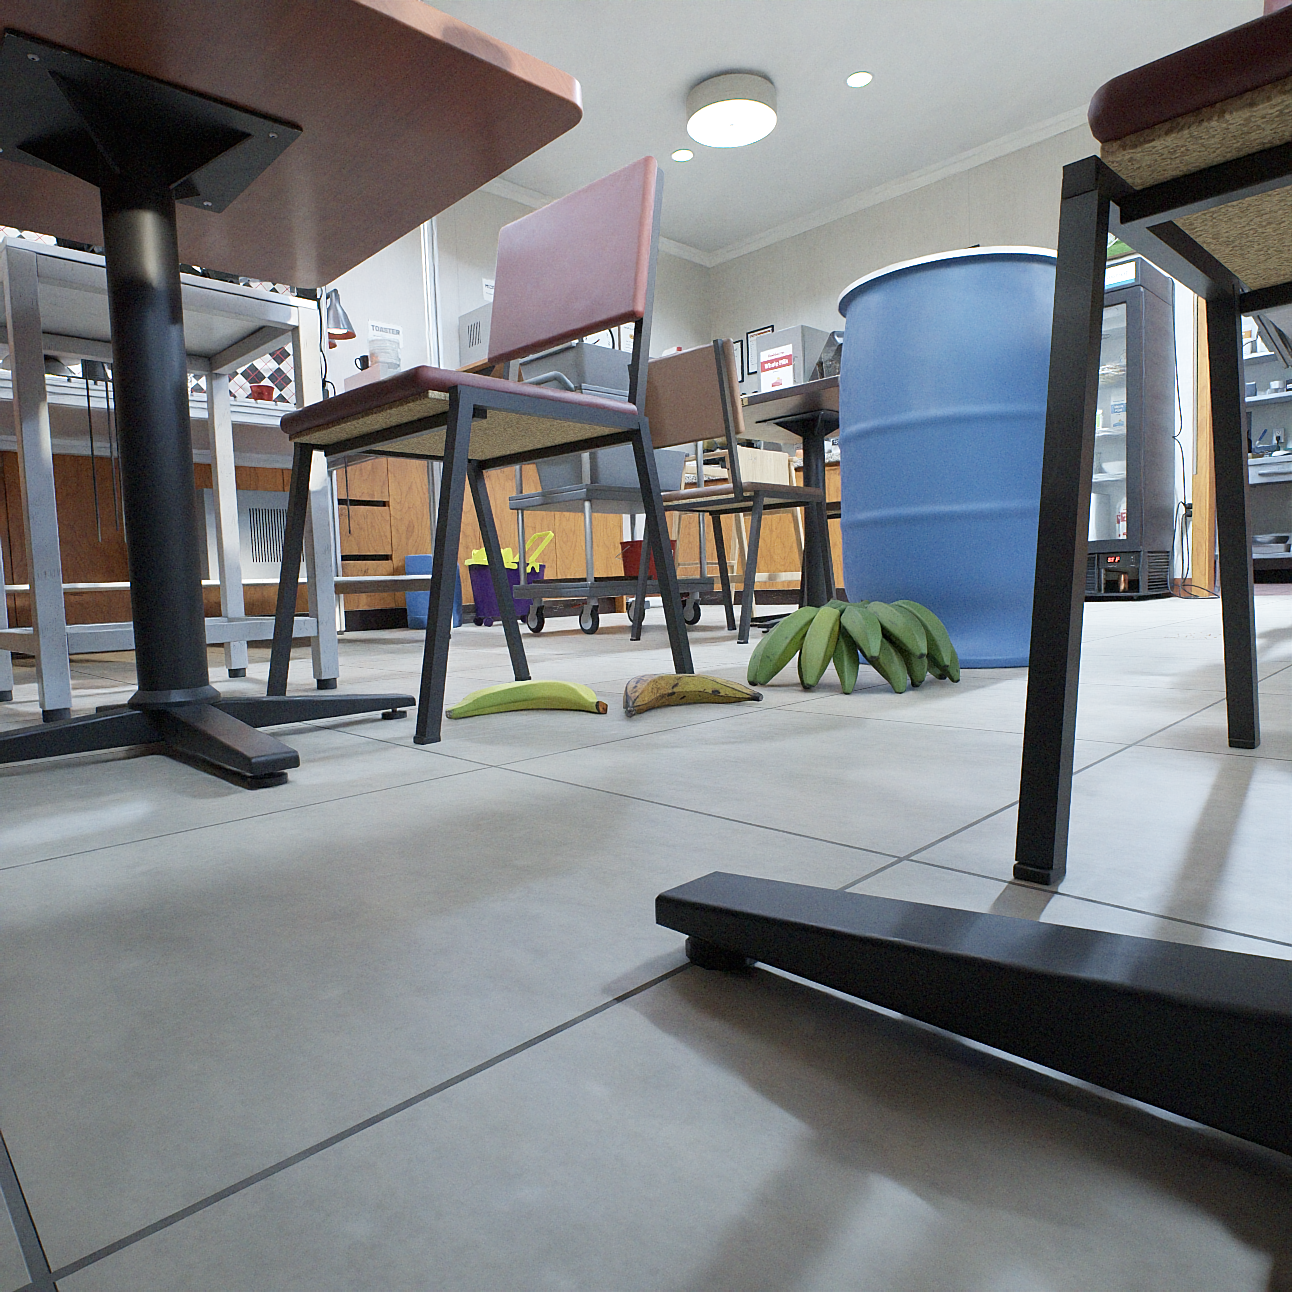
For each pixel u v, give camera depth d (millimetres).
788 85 4301
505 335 1520
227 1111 303
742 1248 233
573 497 3005
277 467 3533
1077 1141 271
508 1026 355
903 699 1228
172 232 992
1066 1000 276
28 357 1275
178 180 986
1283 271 689
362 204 1183
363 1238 241
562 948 430
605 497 3019
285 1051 342
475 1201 254
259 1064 333
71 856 615
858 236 5637
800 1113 290
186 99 907
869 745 909
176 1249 239
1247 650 802
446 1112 298
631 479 3189
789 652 1380
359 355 4630
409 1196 257
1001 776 752
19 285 1264
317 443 1322
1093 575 4207
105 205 960
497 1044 342
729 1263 228
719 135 4463
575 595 3038
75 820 717
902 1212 243
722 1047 333
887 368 1611
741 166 5135
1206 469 4335
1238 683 815
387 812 707
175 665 997
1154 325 4109
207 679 1037
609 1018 359
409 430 1178
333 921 476
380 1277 227
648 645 2448
